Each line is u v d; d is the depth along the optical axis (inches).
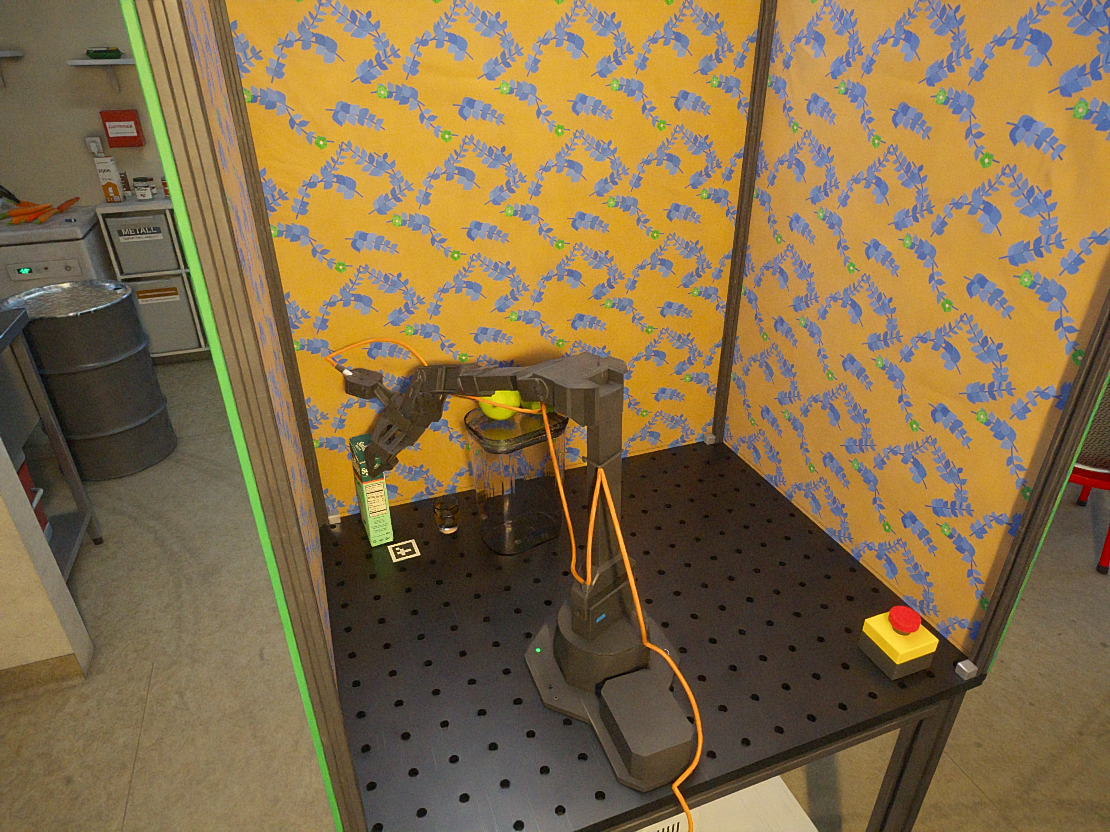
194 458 123.65
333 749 23.97
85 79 143.91
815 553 47.49
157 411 120.92
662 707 34.16
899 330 40.14
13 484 72.19
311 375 45.84
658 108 46.04
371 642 40.71
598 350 52.76
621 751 33.50
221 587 94.73
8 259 132.31
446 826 31.24
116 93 146.66
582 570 35.41
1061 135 30.01
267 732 75.00
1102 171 28.74
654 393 56.46
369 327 45.77
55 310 108.46
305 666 21.73
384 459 41.83
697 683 38.04
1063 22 29.16
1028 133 31.31
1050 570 96.97
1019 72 31.22
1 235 130.17
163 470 120.28
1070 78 29.28
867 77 39.19
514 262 47.29
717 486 54.55
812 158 44.35
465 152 43.00
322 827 65.98
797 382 49.59
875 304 41.51
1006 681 80.45
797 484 51.62
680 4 43.57
